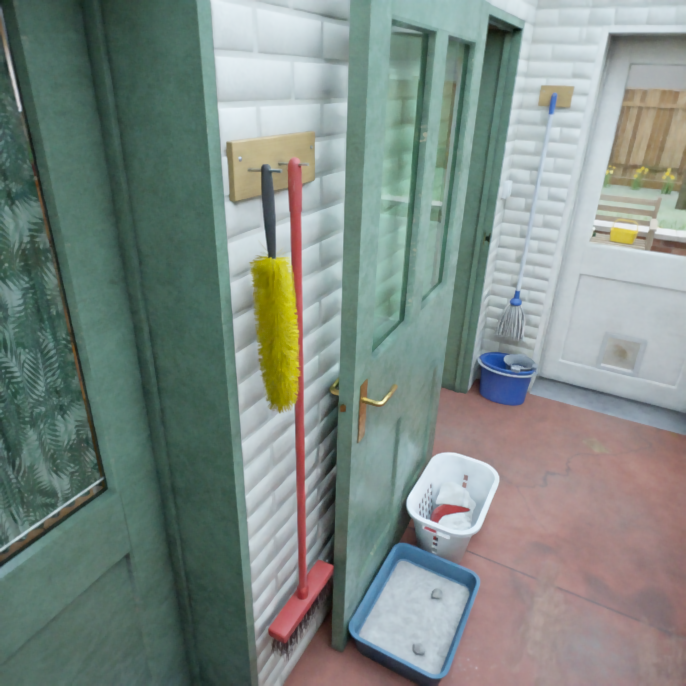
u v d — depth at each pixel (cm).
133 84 88.6
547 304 313.1
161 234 99.0
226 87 86.2
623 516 244.5
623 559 222.2
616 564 219.8
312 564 170.2
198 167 88.8
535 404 327.6
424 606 194.5
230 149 89.2
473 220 291.7
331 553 183.6
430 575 206.7
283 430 131.0
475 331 316.5
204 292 99.5
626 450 289.0
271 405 111.2
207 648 154.9
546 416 316.2
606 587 209.6
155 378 116.4
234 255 98.2
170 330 108.3
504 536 231.5
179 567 141.8
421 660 176.3
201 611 147.9
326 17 106.7
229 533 126.4
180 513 133.4
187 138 87.6
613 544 229.4
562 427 306.5
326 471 161.7
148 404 119.8
